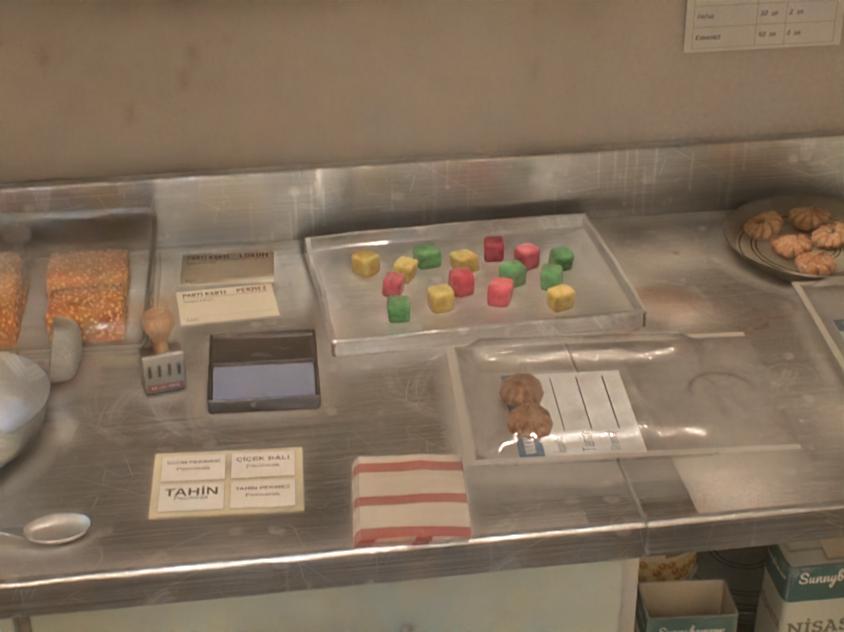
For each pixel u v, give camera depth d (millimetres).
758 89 1929
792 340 1705
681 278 1826
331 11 1804
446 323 1731
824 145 1954
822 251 1874
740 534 1449
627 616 1529
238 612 1435
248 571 1387
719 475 1492
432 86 1865
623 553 1440
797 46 1902
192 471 1496
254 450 1528
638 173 1935
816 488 1474
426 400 1605
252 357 1672
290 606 1440
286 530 1421
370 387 1627
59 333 1599
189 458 1514
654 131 1935
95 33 1776
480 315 1746
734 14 1871
